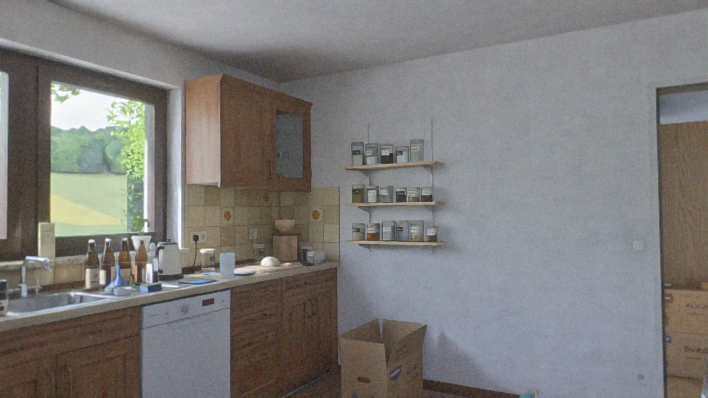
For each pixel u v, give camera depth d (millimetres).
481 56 3417
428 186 3461
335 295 3933
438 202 3404
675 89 2872
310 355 3614
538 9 2780
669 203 4158
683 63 2835
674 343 3800
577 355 3082
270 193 4154
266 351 3187
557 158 3161
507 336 3295
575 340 3089
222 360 2830
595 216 3046
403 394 3200
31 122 2652
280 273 3286
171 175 3390
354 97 3916
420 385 3463
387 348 3642
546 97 3201
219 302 2814
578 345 3080
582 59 3099
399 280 3693
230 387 2898
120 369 2290
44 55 2664
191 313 2635
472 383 3406
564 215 3134
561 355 3128
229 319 2886
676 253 4126
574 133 3114
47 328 2006
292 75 4063
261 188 3559
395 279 3710
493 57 3376
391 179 3742
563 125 3147
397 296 3699
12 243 2539
